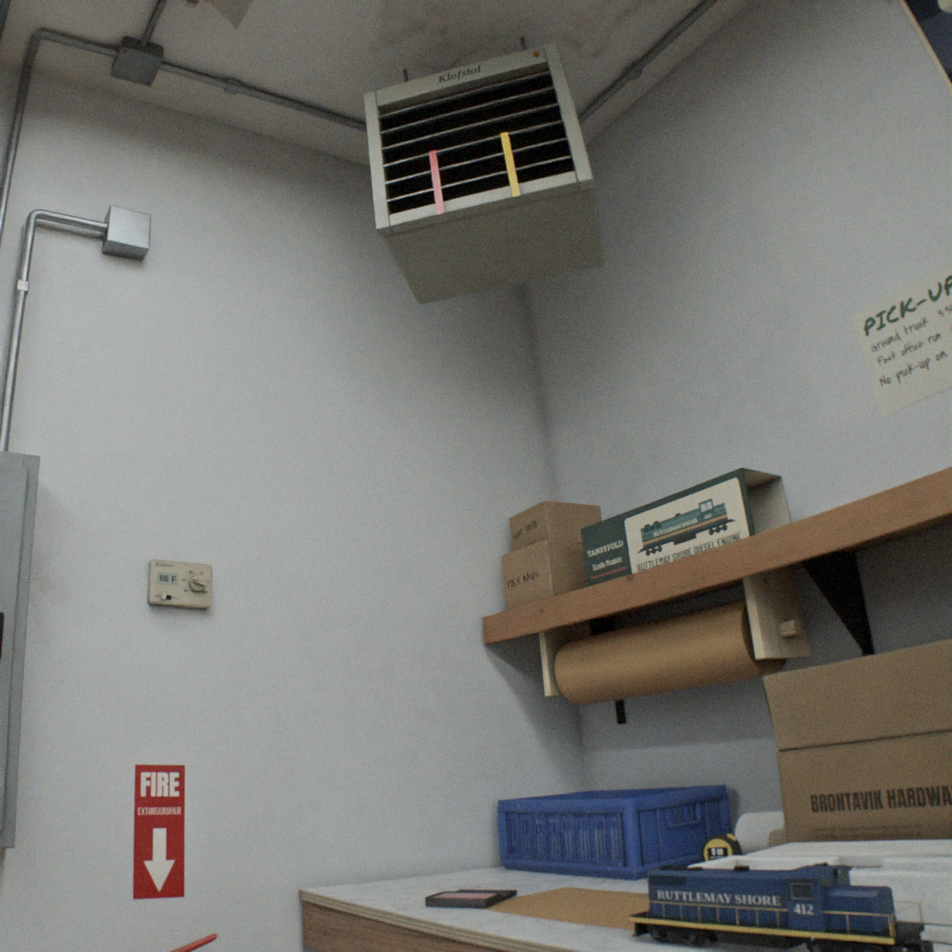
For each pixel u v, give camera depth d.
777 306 1.663
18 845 1.409
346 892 1.495
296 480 1.923
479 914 1.200
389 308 2.231
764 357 1.681
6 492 1.519
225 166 2.179
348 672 1.801
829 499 1.493
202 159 2.155
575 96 2.124
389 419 2.096
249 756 1.645
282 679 1.734
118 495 1.735
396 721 1.805
